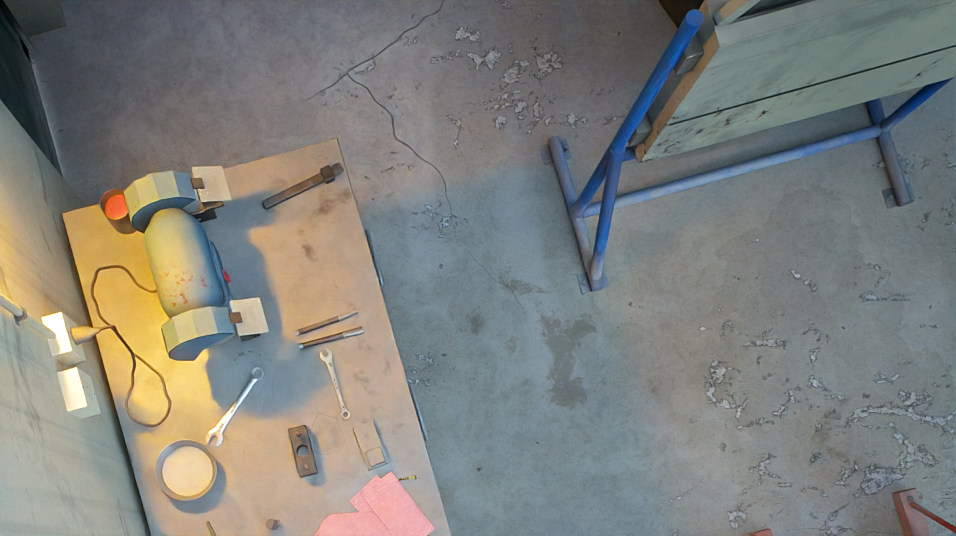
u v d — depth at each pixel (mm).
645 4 2840
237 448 1936
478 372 2806
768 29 1820
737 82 2019
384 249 2817
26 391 1439
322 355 1936
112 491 1790
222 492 1934
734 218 2820
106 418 1910
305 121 2829
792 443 2799
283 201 1947
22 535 1248
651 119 2217
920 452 2798
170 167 2825
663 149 2308
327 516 1932
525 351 2808
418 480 1934
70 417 1644
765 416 2801
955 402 2802
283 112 2830
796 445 2798
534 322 2810
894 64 2171
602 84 2832
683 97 2028
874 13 1865
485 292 2813
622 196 2784
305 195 1952
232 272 1948
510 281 2814
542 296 2813
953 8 1948
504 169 2825
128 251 1949
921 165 2824
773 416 2801
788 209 2820
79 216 1951
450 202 2822
